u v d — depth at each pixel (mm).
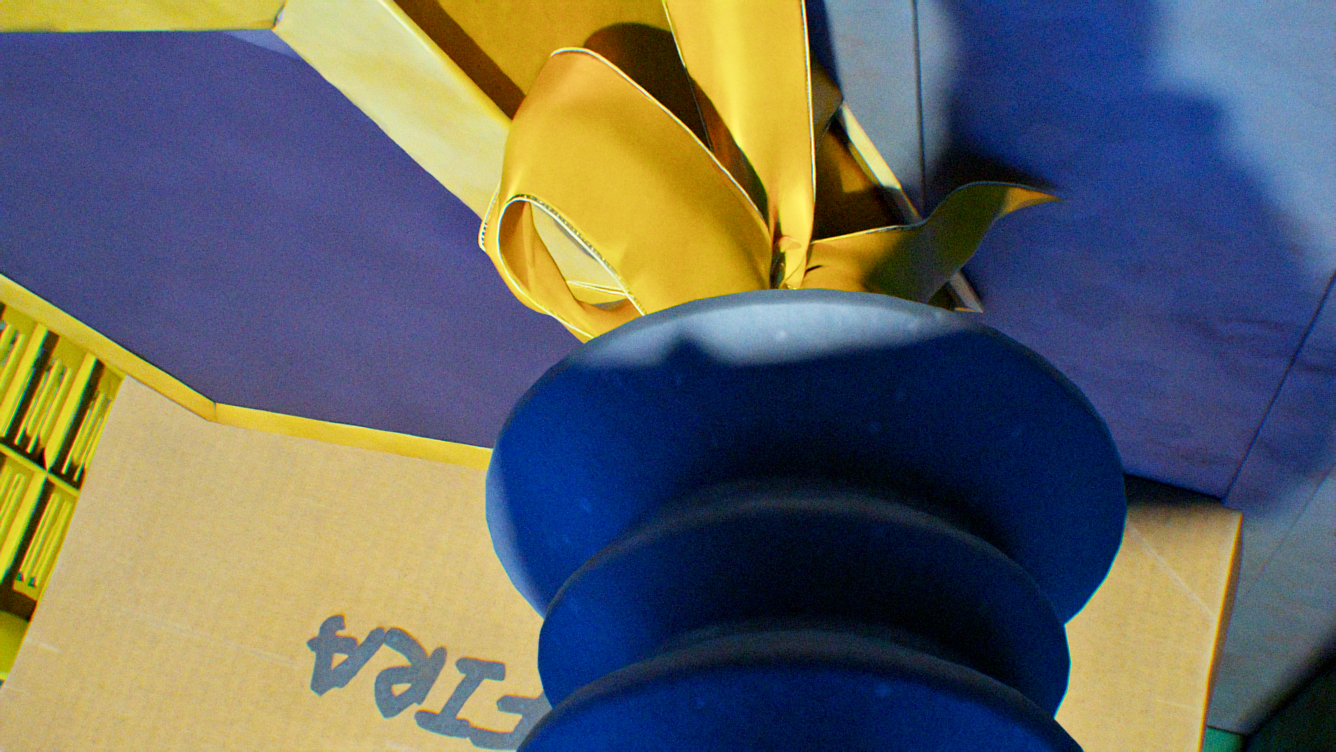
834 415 57
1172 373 464
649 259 267
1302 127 329
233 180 337
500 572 581
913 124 372
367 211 329
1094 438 61
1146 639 534
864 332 57
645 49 315
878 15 334
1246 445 497
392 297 377
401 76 265
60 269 446
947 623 55
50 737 594
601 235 261
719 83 304
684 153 277
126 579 612
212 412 558
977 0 324
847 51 351
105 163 351
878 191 407
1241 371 448
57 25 288
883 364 57
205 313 442
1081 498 61
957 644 55
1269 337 423
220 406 546
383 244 345
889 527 54
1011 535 60
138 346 503
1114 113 347
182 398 552
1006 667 56
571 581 58
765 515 54
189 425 628
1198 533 544
